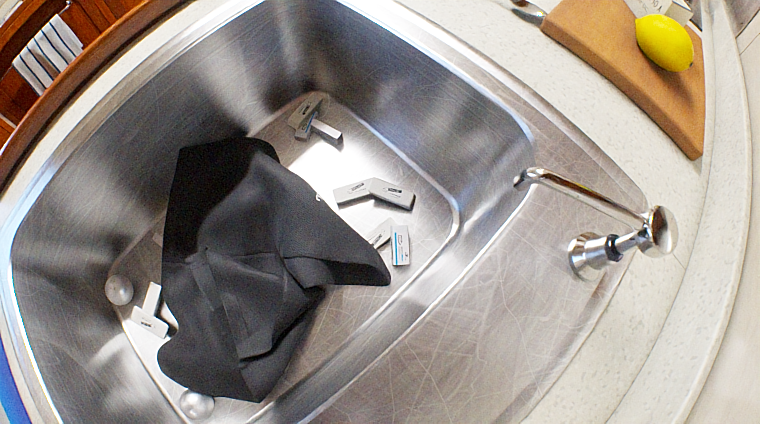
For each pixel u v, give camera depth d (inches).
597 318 6.36
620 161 8.22
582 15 9.94
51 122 9.25
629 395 5.33
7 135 24.00
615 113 8.95
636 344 6.08
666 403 3.92
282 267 13.46
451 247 13.01
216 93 12.78
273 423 7.68
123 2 33.04
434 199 14.87
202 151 14.27
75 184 9.19
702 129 7.98
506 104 8.81
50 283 8.79
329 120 16.57
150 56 9.97
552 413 5.62
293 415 6.90
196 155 14.10
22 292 6.74
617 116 8.90
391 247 13.59
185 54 10.23
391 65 11.53
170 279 12.74
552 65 9.66
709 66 10.92
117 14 33.49
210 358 10.35
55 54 26.90
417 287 11.28
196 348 10.69
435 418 5.71
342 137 15.85
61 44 26.80
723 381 2.97
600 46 9.22
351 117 16.62
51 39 24.73
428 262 13.72
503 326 6.49
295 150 15.90
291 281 12.04
